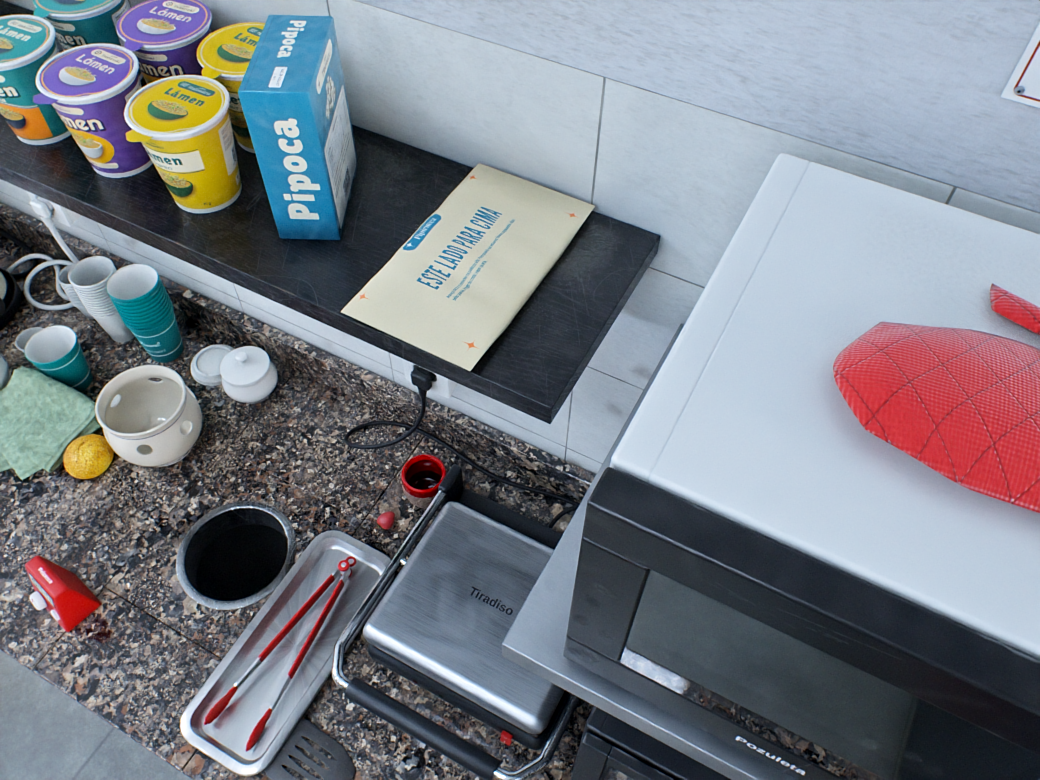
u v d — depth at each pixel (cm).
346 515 125.1
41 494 126.7
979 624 42.6
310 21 75.3
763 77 66.1
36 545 121.6
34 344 133.6
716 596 47.2
